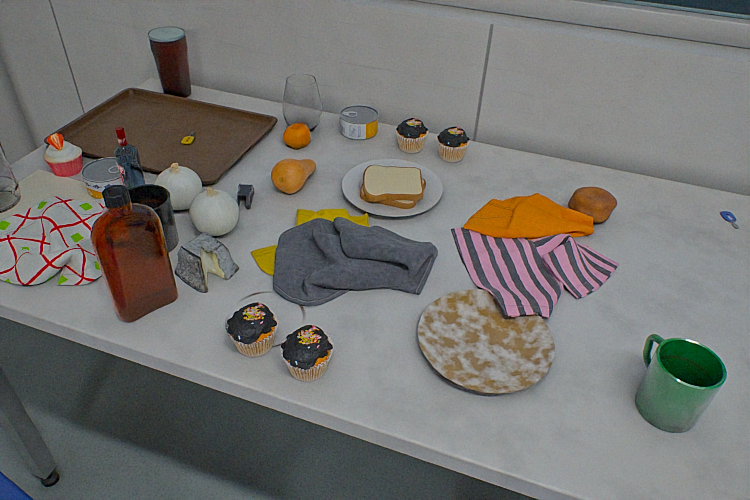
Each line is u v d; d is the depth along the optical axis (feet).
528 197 3.669
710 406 2.636
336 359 2.777
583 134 4.190
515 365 2.753
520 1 4.029
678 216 3.740
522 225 3.500
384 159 4.040
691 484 2.347
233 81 4.951
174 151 4.143
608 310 3.079
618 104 3.985
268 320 2.715
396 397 2.623
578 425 2.540
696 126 3.897
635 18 3.851
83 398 5.478
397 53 4.308
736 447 2.481
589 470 2.380
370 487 4.895
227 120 4.511
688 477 2.370
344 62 4.497
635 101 3.936
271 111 4.666
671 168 4.119
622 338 2.932
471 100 4.327
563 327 2.977
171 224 3.260
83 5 5.017
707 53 3.664
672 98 3.845
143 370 5.743
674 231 3.618
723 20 3.699
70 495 4.770
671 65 3.731
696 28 3.767
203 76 5.027
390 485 4.914
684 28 3.790
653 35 3.880
